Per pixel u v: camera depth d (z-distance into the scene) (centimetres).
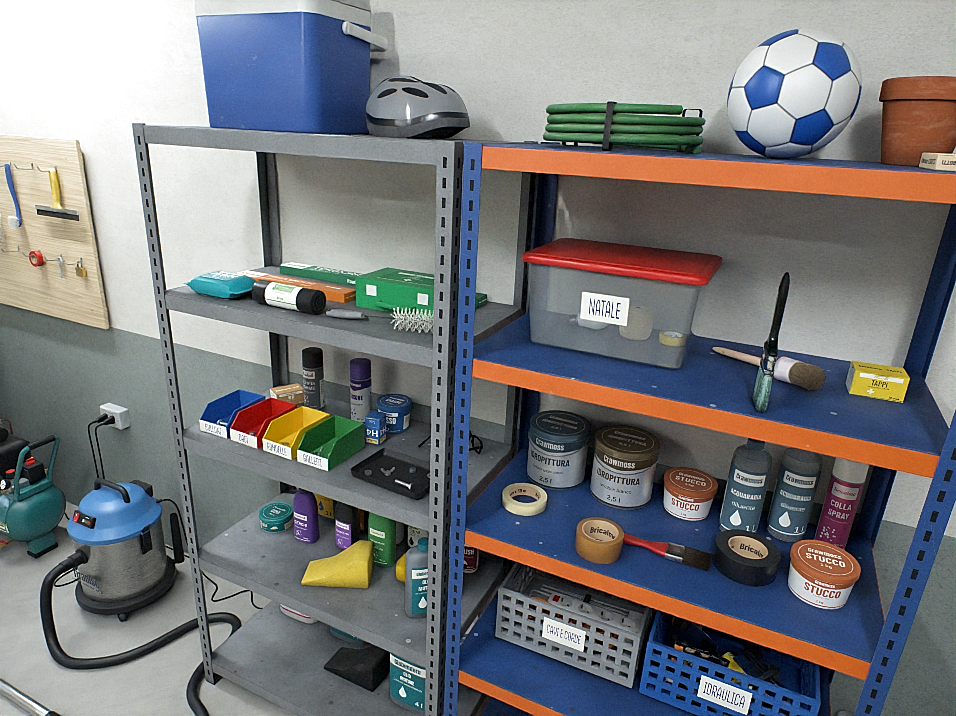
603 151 114.6
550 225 164.0
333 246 197.6
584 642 160.3
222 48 153.3
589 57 148.9
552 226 163.8
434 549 154.0
